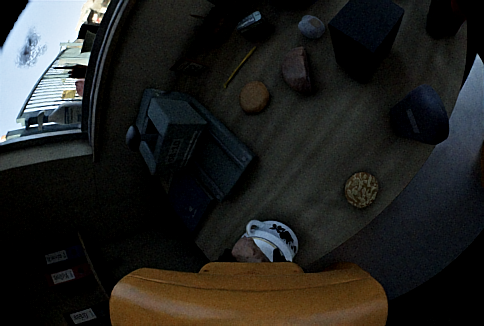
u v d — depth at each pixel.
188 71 0.398
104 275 0.574
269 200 0.351
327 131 0.268
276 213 0.345
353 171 0.248
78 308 0.264
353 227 0.253
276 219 0.347
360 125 0.232
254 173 0.364
